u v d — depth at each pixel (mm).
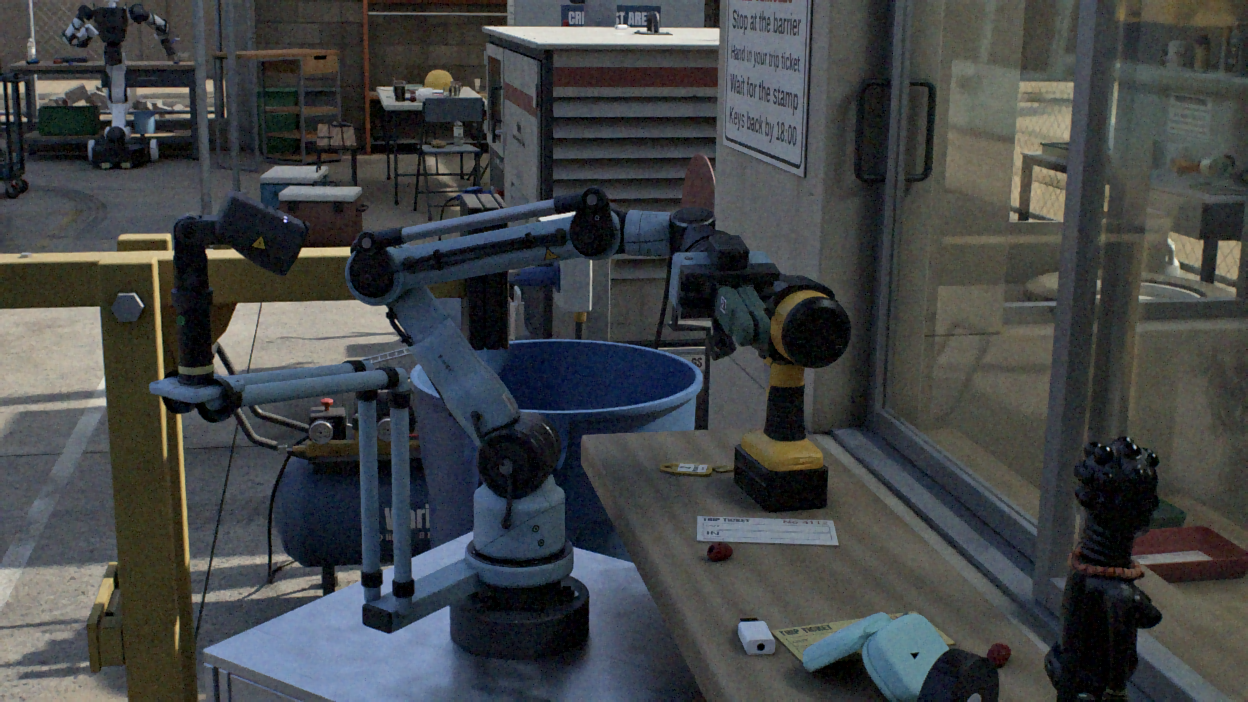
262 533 4457
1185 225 5670
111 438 2756
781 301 1645
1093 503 1019
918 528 1649
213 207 10788
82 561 4218
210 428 5489
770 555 1568
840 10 1865
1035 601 1435
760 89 2162
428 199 10355
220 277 2839
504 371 3502
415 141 14232
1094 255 1336
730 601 1449
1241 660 1327
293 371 1410
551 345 3520
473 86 14648
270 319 7261
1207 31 6270
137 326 2718
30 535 4407
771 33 2100
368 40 14356
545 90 4513
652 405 3000
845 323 1622
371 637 1689
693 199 3906
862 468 1852
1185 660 1326
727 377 2410
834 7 1862
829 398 1982
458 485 3051
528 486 1629
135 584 2828
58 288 2788
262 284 2857
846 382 1982
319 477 3755
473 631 1646
